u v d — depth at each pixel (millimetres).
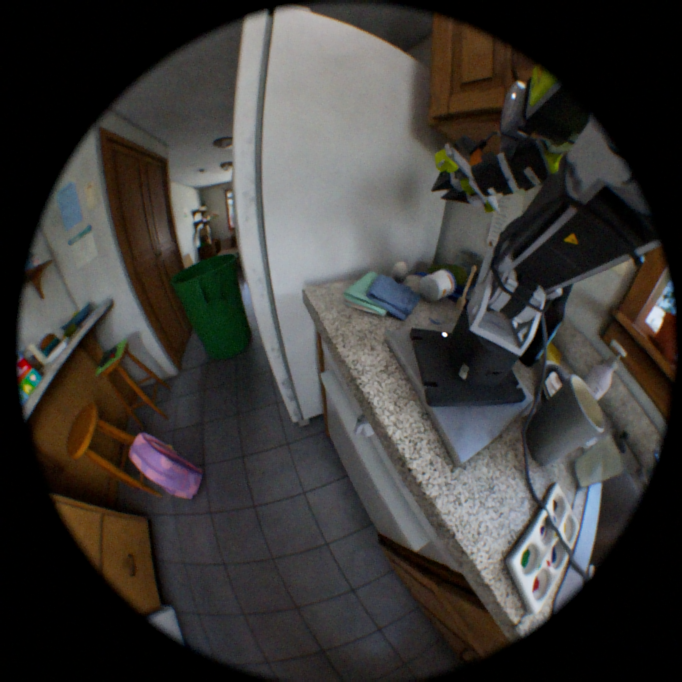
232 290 1172
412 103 197
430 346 233
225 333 1263
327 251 461
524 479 102
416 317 329
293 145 237
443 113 144
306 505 697
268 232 358
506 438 147
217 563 316
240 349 1465
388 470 281
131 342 751
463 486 117
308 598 290
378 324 302
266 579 335
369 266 552
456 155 123
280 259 417
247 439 927
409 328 276
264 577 341
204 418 962
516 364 246
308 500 719
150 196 581
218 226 3821
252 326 1761
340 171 323
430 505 113
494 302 143
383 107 206
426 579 143
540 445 110
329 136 247
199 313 1037
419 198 448
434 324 316
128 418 706
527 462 108
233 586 243
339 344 259
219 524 499
